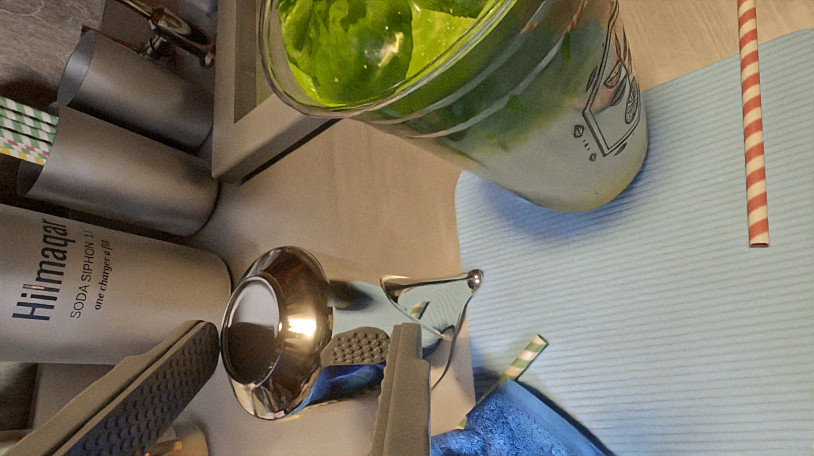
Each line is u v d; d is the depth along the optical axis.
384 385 0.146
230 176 0.387
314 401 0.177
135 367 0.155
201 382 0.185
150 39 0.487
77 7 0.500
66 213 0.412
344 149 0.332
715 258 0.179
